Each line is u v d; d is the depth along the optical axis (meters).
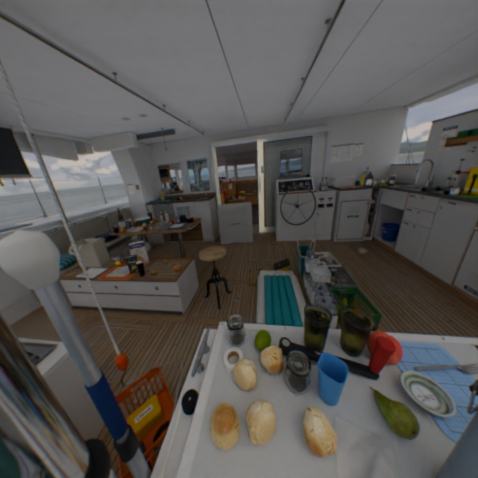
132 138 2.992
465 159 2.207
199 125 3.034
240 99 2.112
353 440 0.381
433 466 0.341
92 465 0.185
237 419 0.409
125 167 3.714
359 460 0.352
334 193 3.257
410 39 1.327
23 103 1.674
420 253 2.303
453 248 1.902
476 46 1.512
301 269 2.417
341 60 1.510
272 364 0.496
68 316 0.244
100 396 0.290
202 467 0.368
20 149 2.419
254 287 2.363
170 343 1.688
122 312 2.158
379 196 3.081
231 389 0.495
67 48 1.073
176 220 2.743
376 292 2.054
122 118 2.318
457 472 0.275
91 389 0.280
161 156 4.189
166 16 0.930
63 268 2.343
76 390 0.988
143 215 4.100
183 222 2.828
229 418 0.388
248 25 1.043
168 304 2.005
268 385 0.495
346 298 1.905
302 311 1.775
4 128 2.113
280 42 1.214
